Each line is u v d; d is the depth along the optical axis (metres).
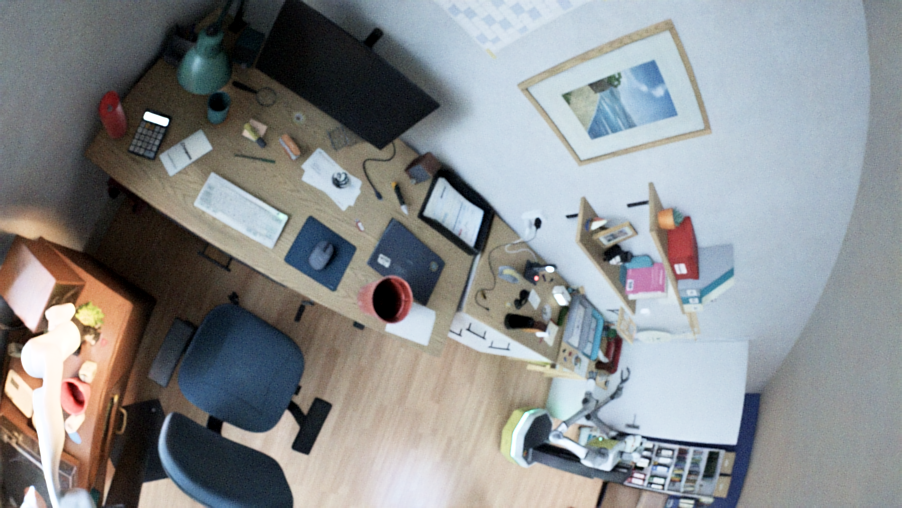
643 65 0.698
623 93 0.813
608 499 3.970
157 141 0.746
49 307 0.389
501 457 2.652
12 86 0.166
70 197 0.633
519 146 1.220
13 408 0.294
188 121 0.824
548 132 1.099
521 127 1.128
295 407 1.242
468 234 1.540
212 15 0.843
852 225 0.531
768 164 0.705
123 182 0.683
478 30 0.823
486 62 0.924
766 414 2.319
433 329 1.392
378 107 0.940
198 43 0.463
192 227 0.835
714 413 1.813
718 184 0.915
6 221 0.300
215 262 0.919
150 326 1.187
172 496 1.053
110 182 0.697
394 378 2.056
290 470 1.533
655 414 2.231
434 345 1.387
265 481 0.758
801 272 0.974
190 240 1.367
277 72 0.858
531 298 1.830
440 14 0.809
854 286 0.528
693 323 1.955
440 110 1.189
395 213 1.324
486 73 0.964
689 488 3.157
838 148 0.431
